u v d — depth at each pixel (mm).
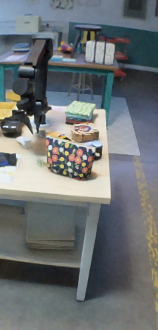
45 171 1090
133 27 5326
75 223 1582
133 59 5755
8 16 5311
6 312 1366
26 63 1061
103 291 1532
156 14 5092
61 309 1417
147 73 5679
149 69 5850
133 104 3985
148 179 2475
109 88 2908
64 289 1529
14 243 1426
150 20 5206
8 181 1021
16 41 5654
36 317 1362
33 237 1356
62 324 1339
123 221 2025
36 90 1291
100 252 1777
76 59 2916
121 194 2279
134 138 3088
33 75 1039
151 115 3702
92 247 1185
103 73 2834
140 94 4407
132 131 3229
